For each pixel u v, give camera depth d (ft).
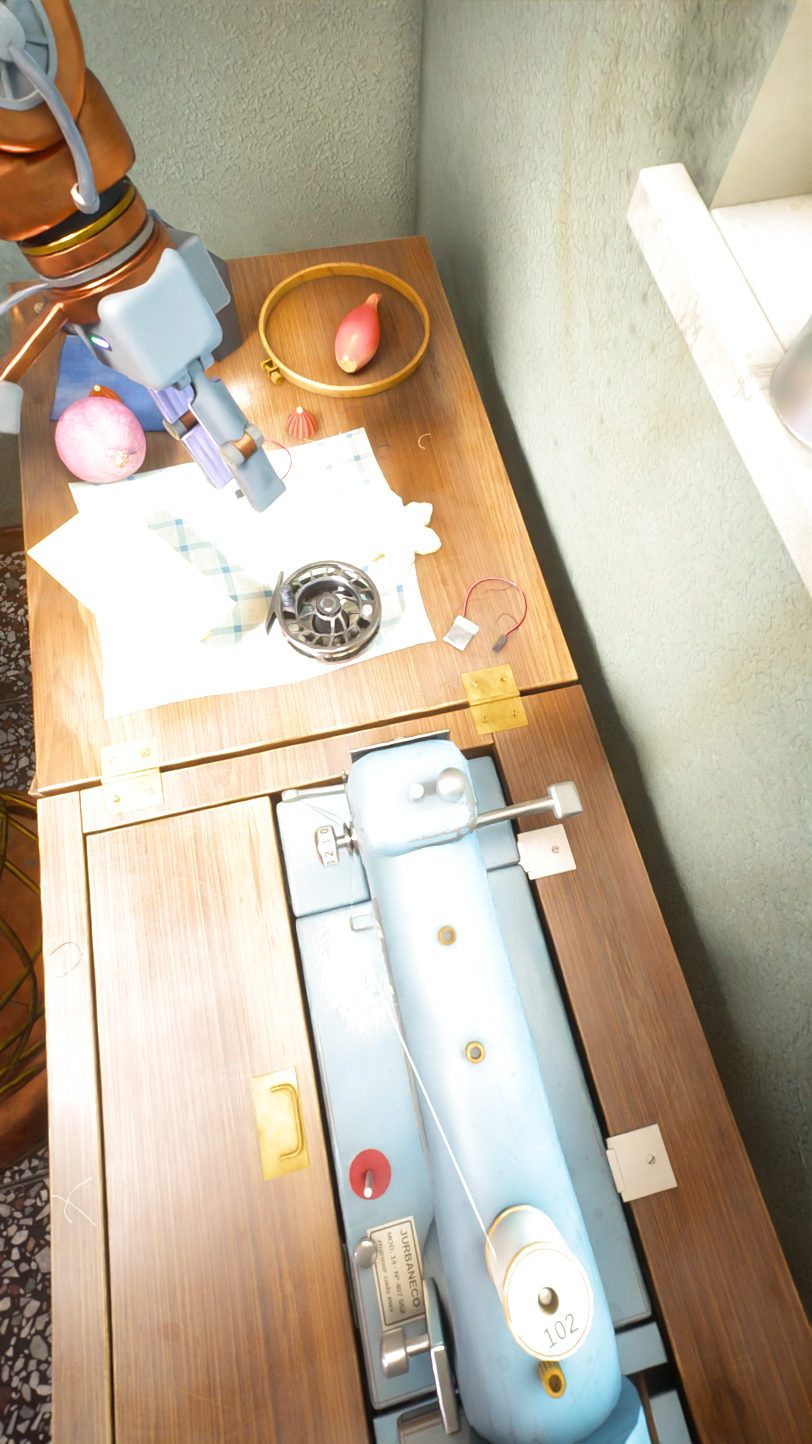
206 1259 1.485
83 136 1.018
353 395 2.338
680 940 2.148
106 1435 1.387
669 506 1.707
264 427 2.288
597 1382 0.938
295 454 2.250
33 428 2.247
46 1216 3.563
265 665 1.977
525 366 2.438
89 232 1.081
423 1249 1.486
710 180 1.348
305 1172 1.544
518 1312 0.800
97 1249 1.485
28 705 4.525
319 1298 1.468
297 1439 1.393
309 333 2.444
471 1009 1.060
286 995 1.670
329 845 1.335
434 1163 1.031
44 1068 3.205
